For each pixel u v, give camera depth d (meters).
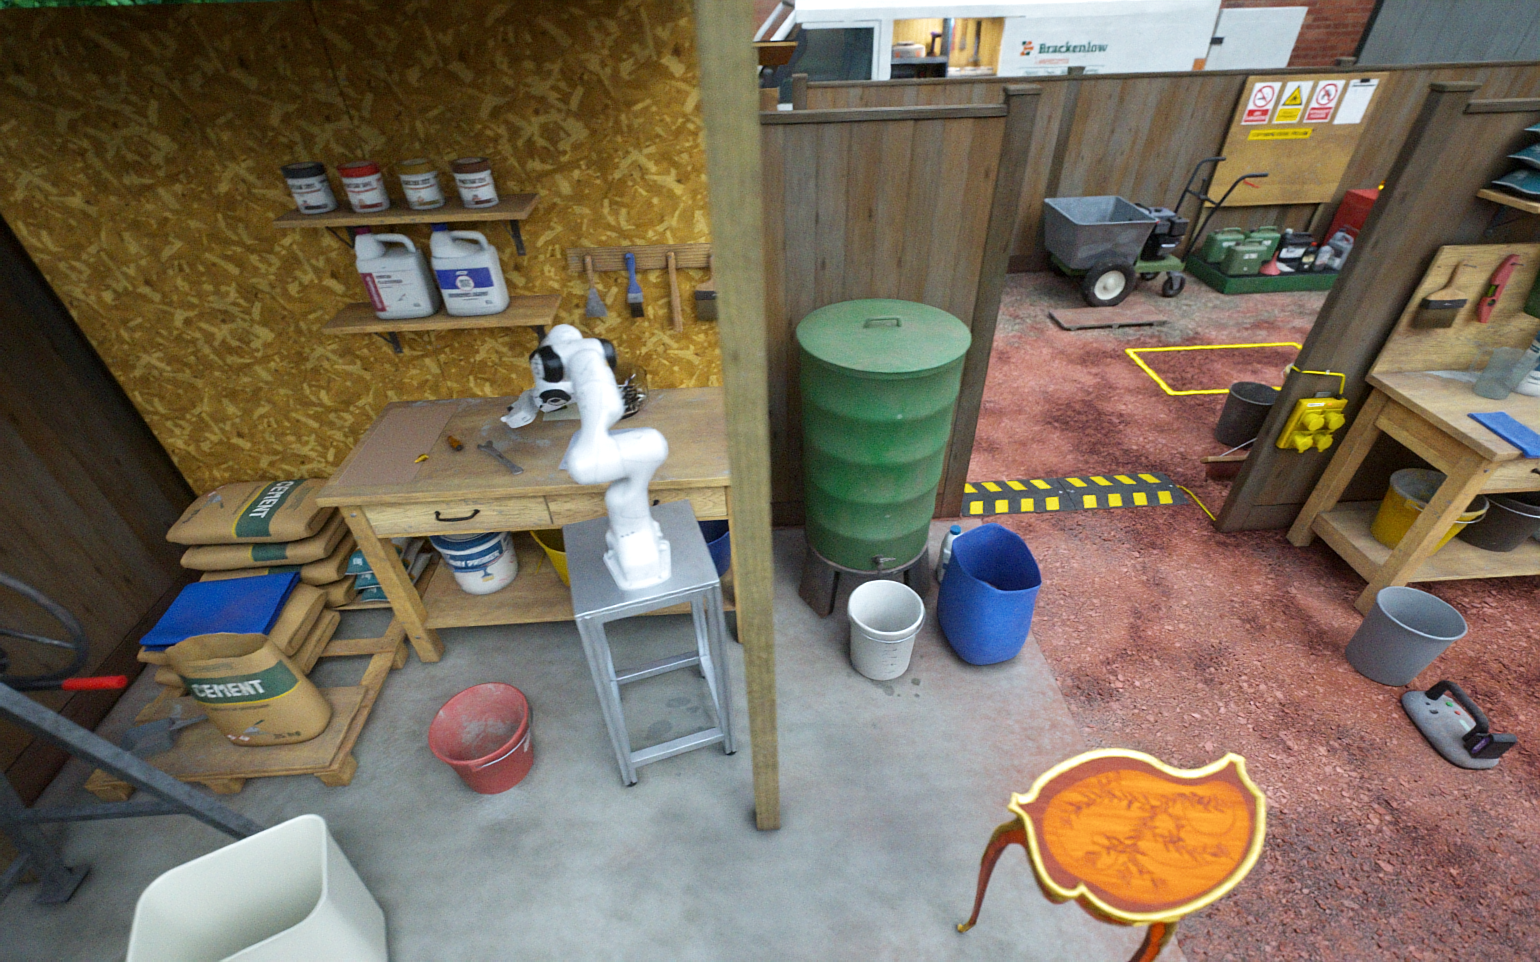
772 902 2.010
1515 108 2.163
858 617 2.693
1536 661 2.640
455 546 2.540
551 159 2.159
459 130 2.093
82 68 1.940
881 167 2.369
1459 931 1.917
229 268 2.304
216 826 1.883
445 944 1.939
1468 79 5.294
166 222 2.203
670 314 2.500
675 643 2.790
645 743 2.432
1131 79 5.151
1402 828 2.146
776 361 2.801
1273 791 2.249
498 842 2.164
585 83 2.038
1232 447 3.828
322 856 1.827
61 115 2.006
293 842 1.757
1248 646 2.722
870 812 2.217
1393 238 2.408
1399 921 1.940
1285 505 3.178
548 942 1.938
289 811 2.259
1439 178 2.292
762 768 1.946
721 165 0.961
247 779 2.352
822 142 2.308
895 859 2.099
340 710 2.415
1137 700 2.536
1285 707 2.500
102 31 1.891
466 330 2.490
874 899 2.011
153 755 2.289
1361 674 2.607
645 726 2.486
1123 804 1.466
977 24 6.617
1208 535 3.251
